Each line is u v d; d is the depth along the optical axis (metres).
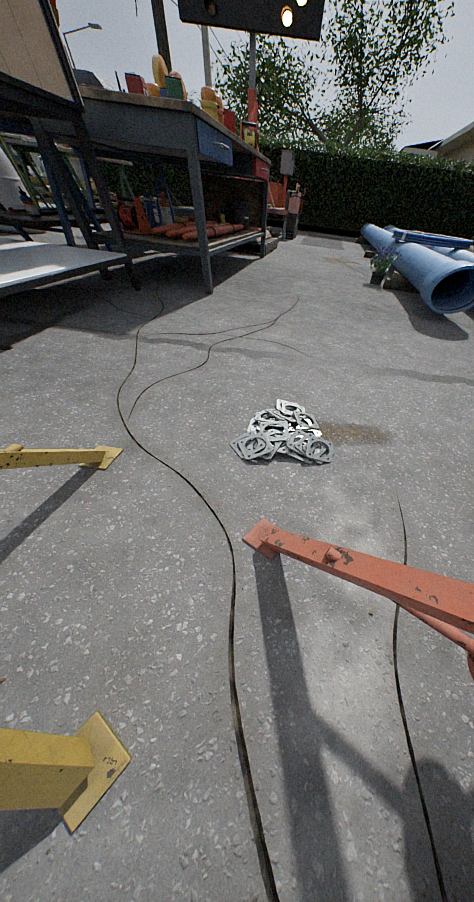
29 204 1.489
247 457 0.618
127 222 1.487
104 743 0.288
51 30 0.818
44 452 0.421
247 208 2.270
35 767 0.229
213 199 2.438
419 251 2.044
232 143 1.486
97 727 0.296
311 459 0.635
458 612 0.193
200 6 2.691
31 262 1.036
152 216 1.657
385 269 2.223
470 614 0.188
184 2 2.682
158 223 1.700
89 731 0.294
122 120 1.032
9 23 0.821
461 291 1.675
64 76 0.900
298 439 0.695
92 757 0.271
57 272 0.998
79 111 0.950
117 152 2.032
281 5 2.640
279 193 4.213
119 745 0.289
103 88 0.983
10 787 0.218
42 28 0.824
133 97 0.971
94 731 0.294
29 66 0.889
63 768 0.245
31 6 0.793
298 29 2.741
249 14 2.699
